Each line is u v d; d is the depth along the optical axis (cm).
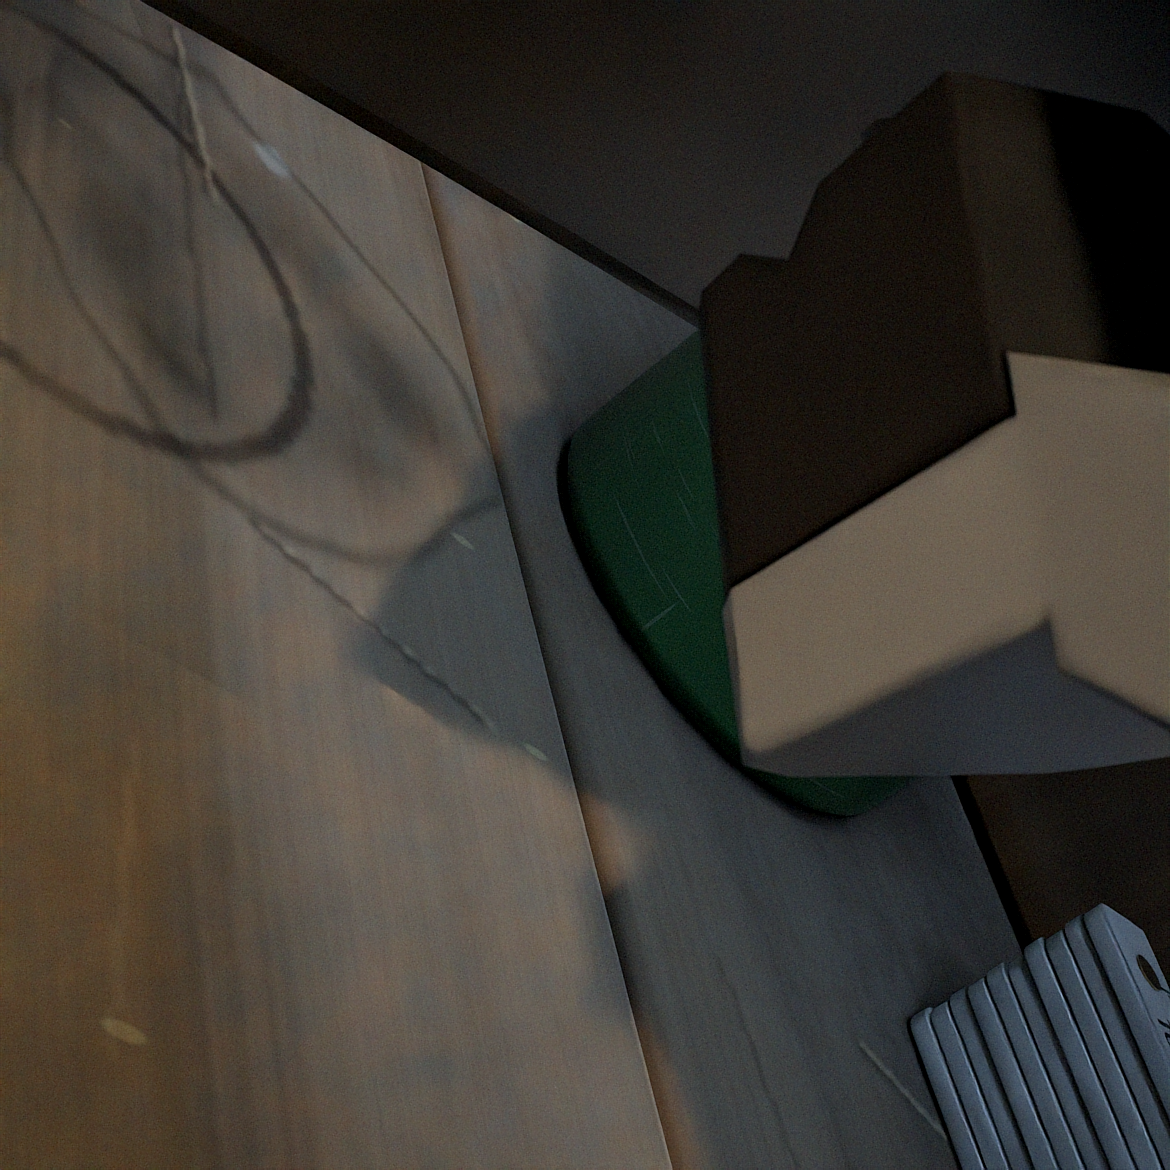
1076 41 5.5
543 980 19.7
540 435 29.5
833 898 27.5
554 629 25.6
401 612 22.2
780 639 5.1
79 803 15.5
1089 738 5.6
